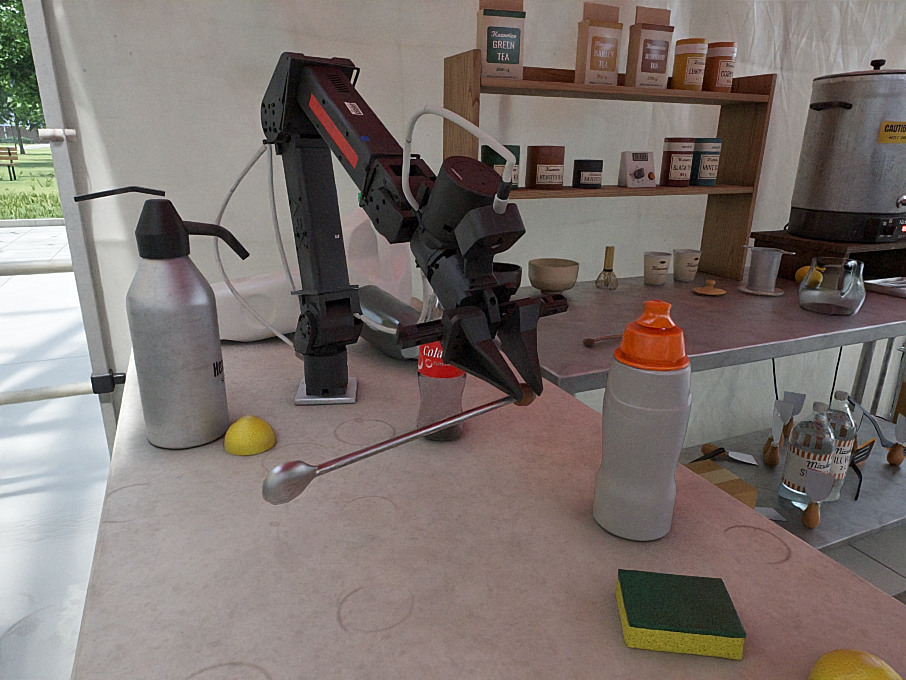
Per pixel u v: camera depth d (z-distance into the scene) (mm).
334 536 551
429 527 566
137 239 652
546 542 547
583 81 1346
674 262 1637
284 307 1059
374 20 1405
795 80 1958
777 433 1806
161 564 512
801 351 1170
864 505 1645
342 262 798
